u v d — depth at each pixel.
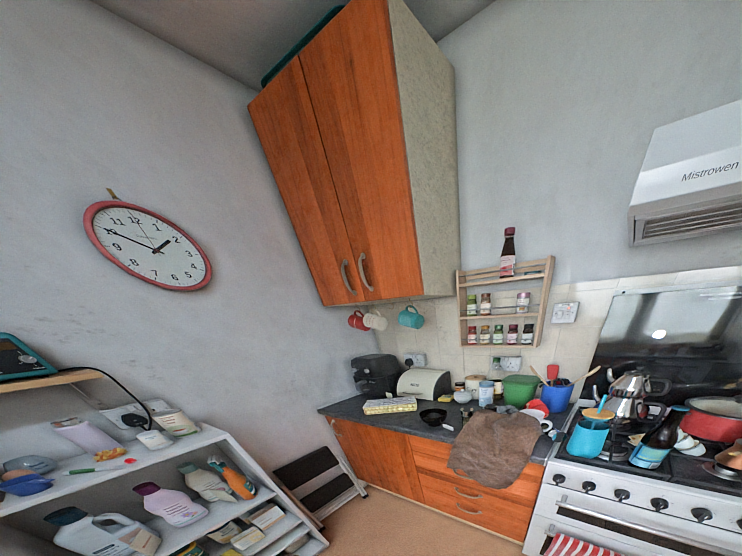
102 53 0.592
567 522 0.905
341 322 1.314
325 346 1.283
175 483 0.947
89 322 0.692
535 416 0.891
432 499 1.401
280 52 0.701
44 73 0.548
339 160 0.758
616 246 0.787
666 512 0.679
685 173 0.401
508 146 0.765
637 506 0.724
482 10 0.638
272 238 0.966
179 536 0.840
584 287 0.884
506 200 0.845
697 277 0.740
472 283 0.996
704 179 0.396
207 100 0.739
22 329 0.617
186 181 0.753
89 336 0.699
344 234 0.903
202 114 0.739
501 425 0.816
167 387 0.857
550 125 0.700
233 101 0.780
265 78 0.730
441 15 0.643
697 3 0.511
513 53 0.656
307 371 1.246
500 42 0.655
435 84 0.686
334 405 1.391
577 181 0.741
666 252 0.744
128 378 0.780
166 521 0.847
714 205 0.447
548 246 0.867
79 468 0.668
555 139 0.712
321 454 1.428
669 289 0.755
